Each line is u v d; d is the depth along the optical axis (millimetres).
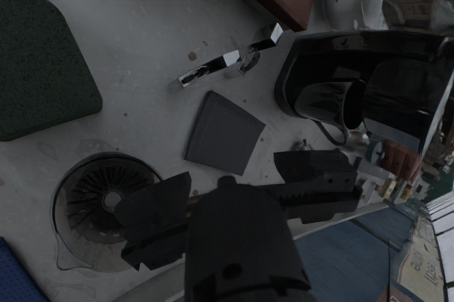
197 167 185
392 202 1331
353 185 95
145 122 90
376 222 1695
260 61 107
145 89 65
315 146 325
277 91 156
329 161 88
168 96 85
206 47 64
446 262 1351
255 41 68
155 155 127
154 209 76
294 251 67
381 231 1502
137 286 217
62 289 105
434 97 79
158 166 141
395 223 1985
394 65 77
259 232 57
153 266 101
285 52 109
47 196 55
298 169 102
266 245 56
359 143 348
